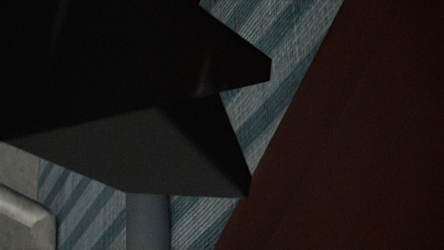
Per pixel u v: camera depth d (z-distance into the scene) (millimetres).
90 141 60
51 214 341
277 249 143
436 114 111
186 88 54
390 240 115
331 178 131
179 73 53
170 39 52
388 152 119
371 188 121
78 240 300
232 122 201
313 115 141
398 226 114
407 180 114
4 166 545
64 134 59
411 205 112
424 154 112
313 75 144
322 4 171
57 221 330
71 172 323
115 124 55
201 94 56
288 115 149
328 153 133
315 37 172
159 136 56
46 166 362
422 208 110
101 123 56
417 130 114
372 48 129
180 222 219
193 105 55
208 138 58
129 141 58
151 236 217
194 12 55
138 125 55
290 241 139
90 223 290
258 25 197
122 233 258
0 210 322
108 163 63
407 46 119
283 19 186
